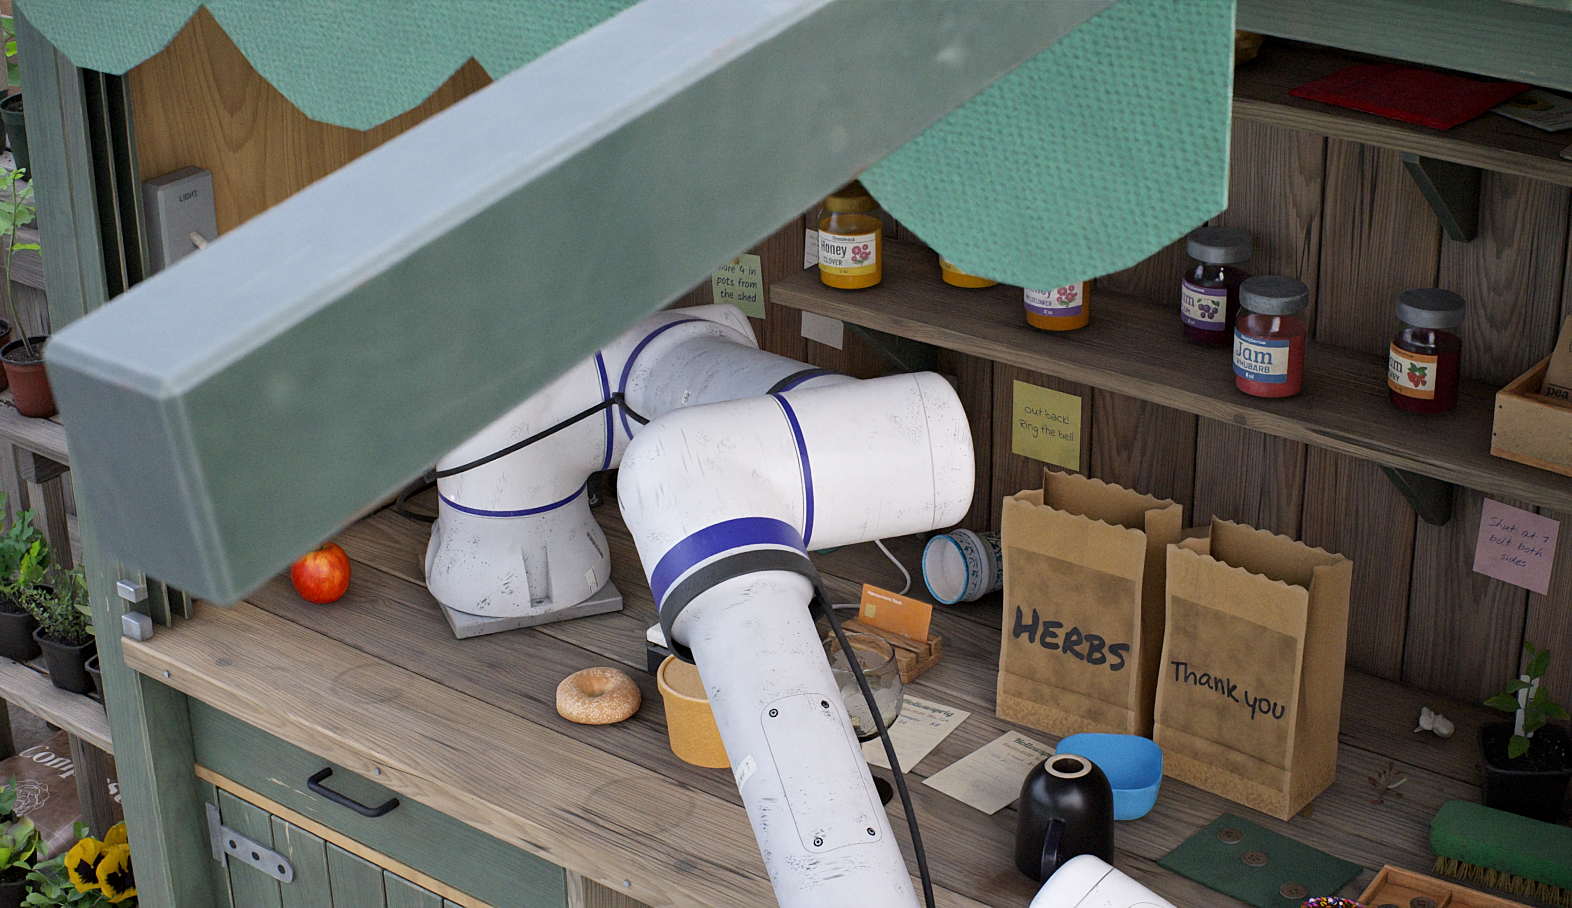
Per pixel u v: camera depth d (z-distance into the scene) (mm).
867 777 1892
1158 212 546
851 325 2616
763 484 2024
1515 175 2261
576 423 2594
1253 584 2231
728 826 2295
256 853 2744
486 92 325
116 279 2499
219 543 277
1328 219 2399
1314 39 1580
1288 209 2423
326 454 287
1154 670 2408
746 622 1947
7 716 4041
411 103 680
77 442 283
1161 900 1720
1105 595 2350
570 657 2592
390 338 291
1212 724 2314
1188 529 2525
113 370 271
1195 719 2325
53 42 773
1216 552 2345
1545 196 2249
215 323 277
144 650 2615
